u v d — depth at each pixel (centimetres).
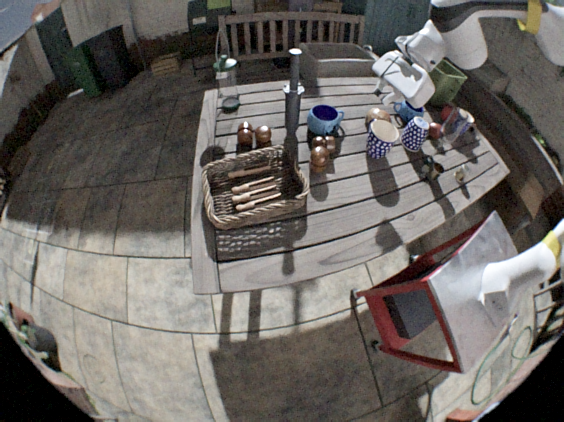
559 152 71.0
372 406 30.9
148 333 57.7
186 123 175.1
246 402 38.0
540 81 89.6
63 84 217.1
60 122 181.7
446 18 21.9
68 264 67.6
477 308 23.5
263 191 46.6
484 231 39.3
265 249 38.8
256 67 254.1
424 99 34.1
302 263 36.9
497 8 13.5
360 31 147.9
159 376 39.1
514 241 81.8
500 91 152.1
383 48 258.2
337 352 61.1
